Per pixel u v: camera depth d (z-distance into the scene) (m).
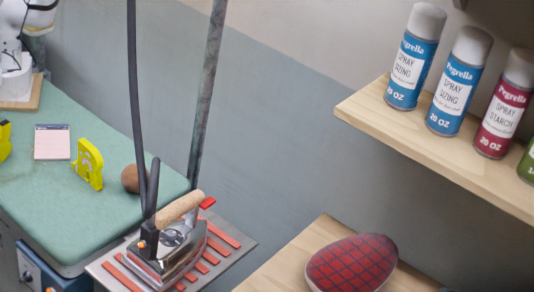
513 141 1.119
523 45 1.071
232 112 1.599
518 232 1.201
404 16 1.206
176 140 1.779
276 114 1.508
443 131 1.079
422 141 1.065
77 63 1.961
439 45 1.180
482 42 0.983
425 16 1.038
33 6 1.492
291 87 1.450
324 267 1.246
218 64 1.571
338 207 1.486
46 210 1.329
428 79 1.221
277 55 1.443
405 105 1.130
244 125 1.588
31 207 1.328
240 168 1.653
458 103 1.046
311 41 1.370
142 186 1.028
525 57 0.960
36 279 1.345
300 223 1.584
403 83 1.109
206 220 1.352
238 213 1.721
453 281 1.344
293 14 1.374
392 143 1.064
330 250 1.287
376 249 1.299
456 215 1.284
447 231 1.312
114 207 1.377
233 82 1.561
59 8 1.923
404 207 1.364
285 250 1.383
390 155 1.341
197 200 1.249
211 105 1.639
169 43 1.658
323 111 1.416
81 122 1.620
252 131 1.578
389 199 1.383
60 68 2.034
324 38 1.345
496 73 1.124
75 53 1.949
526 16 1.049
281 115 1.499
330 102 1.395
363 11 1.261
